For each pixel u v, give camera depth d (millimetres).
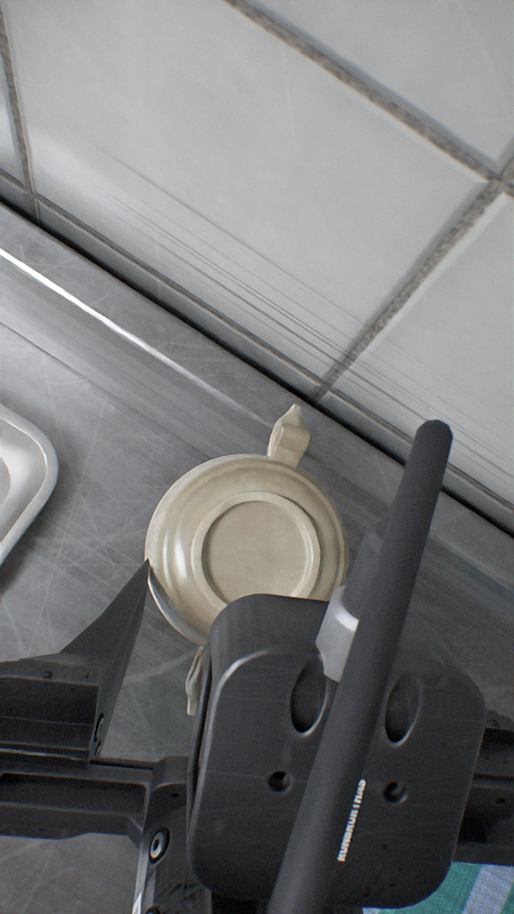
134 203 279
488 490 325
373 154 193
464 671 125
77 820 193
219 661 124
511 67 153
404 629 137
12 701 196
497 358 240
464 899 373
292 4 168
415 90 170
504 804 205
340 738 73
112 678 223
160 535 261
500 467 301
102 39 211
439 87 166
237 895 127
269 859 126
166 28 195
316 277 256
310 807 71
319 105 189
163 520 262
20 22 224
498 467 302
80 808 192
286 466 269
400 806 127
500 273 206
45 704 197
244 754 122
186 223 271
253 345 327
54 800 196
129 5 195
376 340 270
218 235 266
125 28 203
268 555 258
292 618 132
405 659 123
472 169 180
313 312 277
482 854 208
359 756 73
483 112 165
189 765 145
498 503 331
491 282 211
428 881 130
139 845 194
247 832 125
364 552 108
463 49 155
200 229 269
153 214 278
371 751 124
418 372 273
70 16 210
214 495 258
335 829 70
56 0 208
